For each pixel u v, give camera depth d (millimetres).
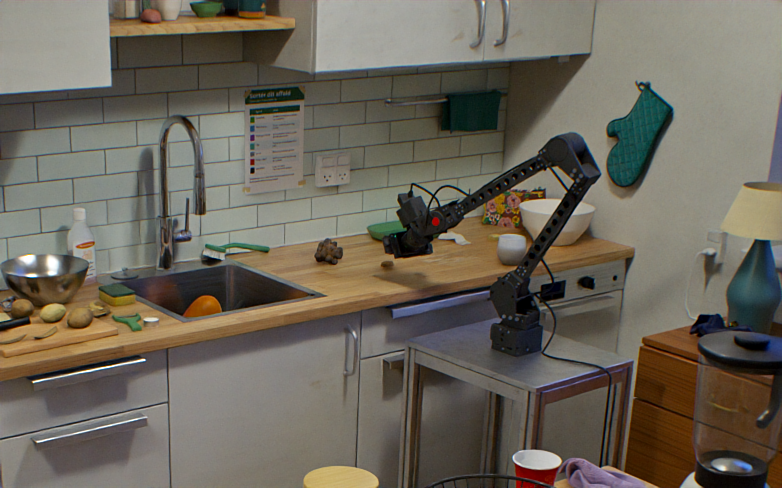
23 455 3002
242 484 3415
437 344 3404
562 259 3839
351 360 3496
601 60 3943
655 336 3479
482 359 3294
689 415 3384
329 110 3887
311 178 3930
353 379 3522
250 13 3385
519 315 3302
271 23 3385
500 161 4362
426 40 3582
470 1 3627
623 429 3375
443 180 4242
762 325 3434
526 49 3807
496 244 4004
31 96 3332
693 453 3400
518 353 3316
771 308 3412
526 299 3353
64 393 3012
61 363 2953
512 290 3283
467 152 4263
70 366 2969
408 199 3501
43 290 3254
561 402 4063
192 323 3199
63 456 3066
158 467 3238
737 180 3643
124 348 3038
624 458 4213
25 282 3242
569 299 3924
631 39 3836
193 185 3422
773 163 3556
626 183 3914
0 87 2924
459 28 3635
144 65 3488
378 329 3516
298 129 3844
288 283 3549
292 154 3860
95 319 3159
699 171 3740
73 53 2998
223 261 3763
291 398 3417
